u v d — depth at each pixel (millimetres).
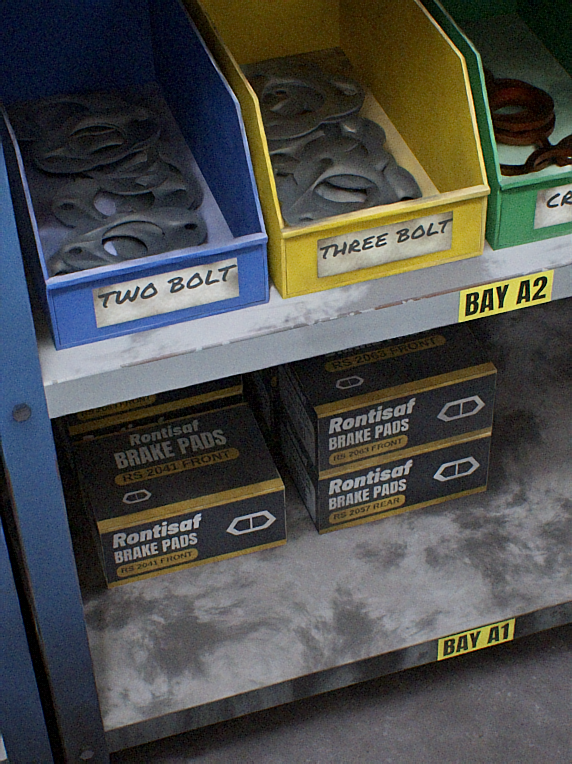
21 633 1162
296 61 1279
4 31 1208
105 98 1245
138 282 1023
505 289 1090
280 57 1285
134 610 1363
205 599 1370
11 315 971
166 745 1402
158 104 1253
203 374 1054
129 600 1372
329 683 1325
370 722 1414
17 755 1254
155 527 1349
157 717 1281
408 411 1354
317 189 1156
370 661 1323
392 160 1170
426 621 1345
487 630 1346
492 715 1416
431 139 1144
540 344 1607
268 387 1477
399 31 1158
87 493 1367
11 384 1006
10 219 925
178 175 1163
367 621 1347
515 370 1579
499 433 1513
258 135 1031
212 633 1342
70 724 1250
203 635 1341
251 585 1380
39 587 1136
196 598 1371
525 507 1440
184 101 1181
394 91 1200
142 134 1193
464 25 1331
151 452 1400
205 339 1045
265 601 1367
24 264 1110
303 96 1235
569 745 1390
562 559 1393
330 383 1350
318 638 1335
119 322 1039
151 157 1183
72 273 1005
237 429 1419
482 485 1450
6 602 1136
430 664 1460
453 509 1441
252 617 1354
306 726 1413
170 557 1379
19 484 1065
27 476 1062
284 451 1477
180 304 1046
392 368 1362
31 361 999
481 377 1356
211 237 1121
